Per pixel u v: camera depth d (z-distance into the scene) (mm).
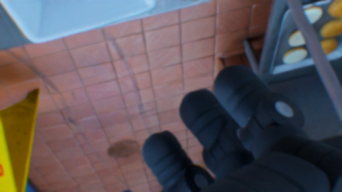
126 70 2327
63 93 2361
